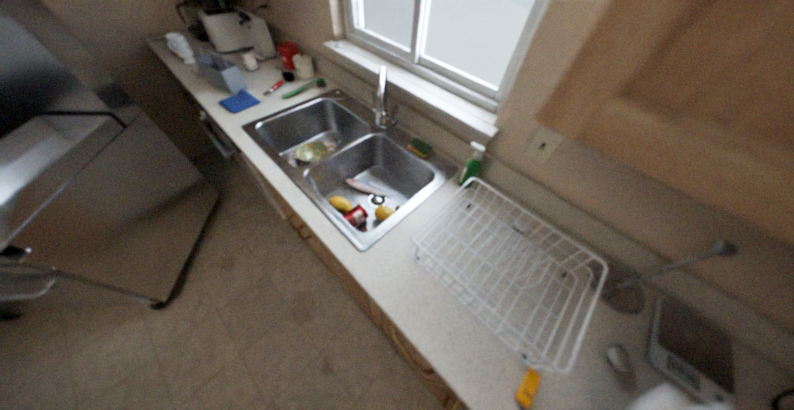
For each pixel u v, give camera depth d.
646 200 0.598
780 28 0.194
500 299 0.612
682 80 0.246
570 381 0.532
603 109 0.303
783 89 0.208
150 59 1.552
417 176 1.011
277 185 0.824
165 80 1.663
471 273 0.674
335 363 1.245
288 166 0.881
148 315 1.323
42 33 0.839
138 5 1.391
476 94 0.848
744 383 0.552
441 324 0.587
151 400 1.111
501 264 0.697
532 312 0.619
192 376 1.174
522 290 0.631
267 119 1.049
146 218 1.197
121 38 1.417
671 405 0.173
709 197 0.278
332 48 1.087
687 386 0.527
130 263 1.113
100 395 1.109
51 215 0.848
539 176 0.769
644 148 0.295
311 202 0.789
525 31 0.657
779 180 0.236
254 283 1.467
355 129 1.172
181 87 1.747
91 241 0.964
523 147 0.753
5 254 0.772
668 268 0.545
